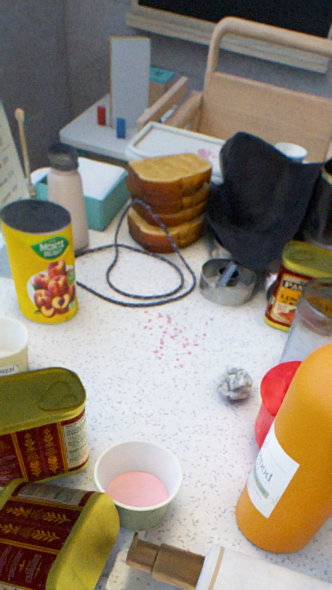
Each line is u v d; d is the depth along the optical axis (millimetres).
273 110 963
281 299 532
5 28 1505
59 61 1848
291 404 278
